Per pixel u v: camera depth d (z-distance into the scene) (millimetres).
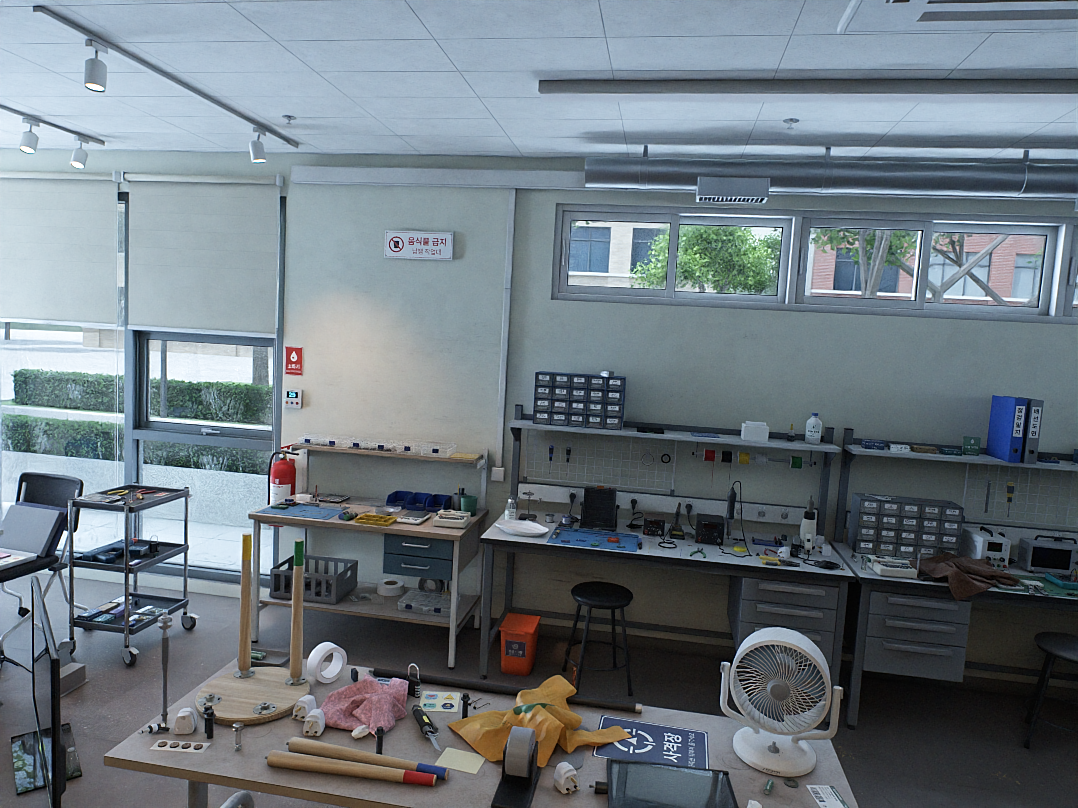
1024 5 1972
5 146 4561
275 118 3587
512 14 2272
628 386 4081
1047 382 3719
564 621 4262
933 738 3381
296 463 4465
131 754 1739
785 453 3968
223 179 4324
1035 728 3527
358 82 2987
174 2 2324
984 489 3813
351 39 2542
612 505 3858
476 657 3954
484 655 3693
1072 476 3688
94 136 4168
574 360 4120
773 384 3948
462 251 4176
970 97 2629
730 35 2335
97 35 2639
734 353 3969
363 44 2581
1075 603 3175
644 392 4069
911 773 3086
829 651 3397
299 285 4362
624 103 3062
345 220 4278
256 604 3956
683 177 3612
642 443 4095
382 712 1903
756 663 1885
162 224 4462
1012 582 3258
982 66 2469
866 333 3846
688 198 3940
